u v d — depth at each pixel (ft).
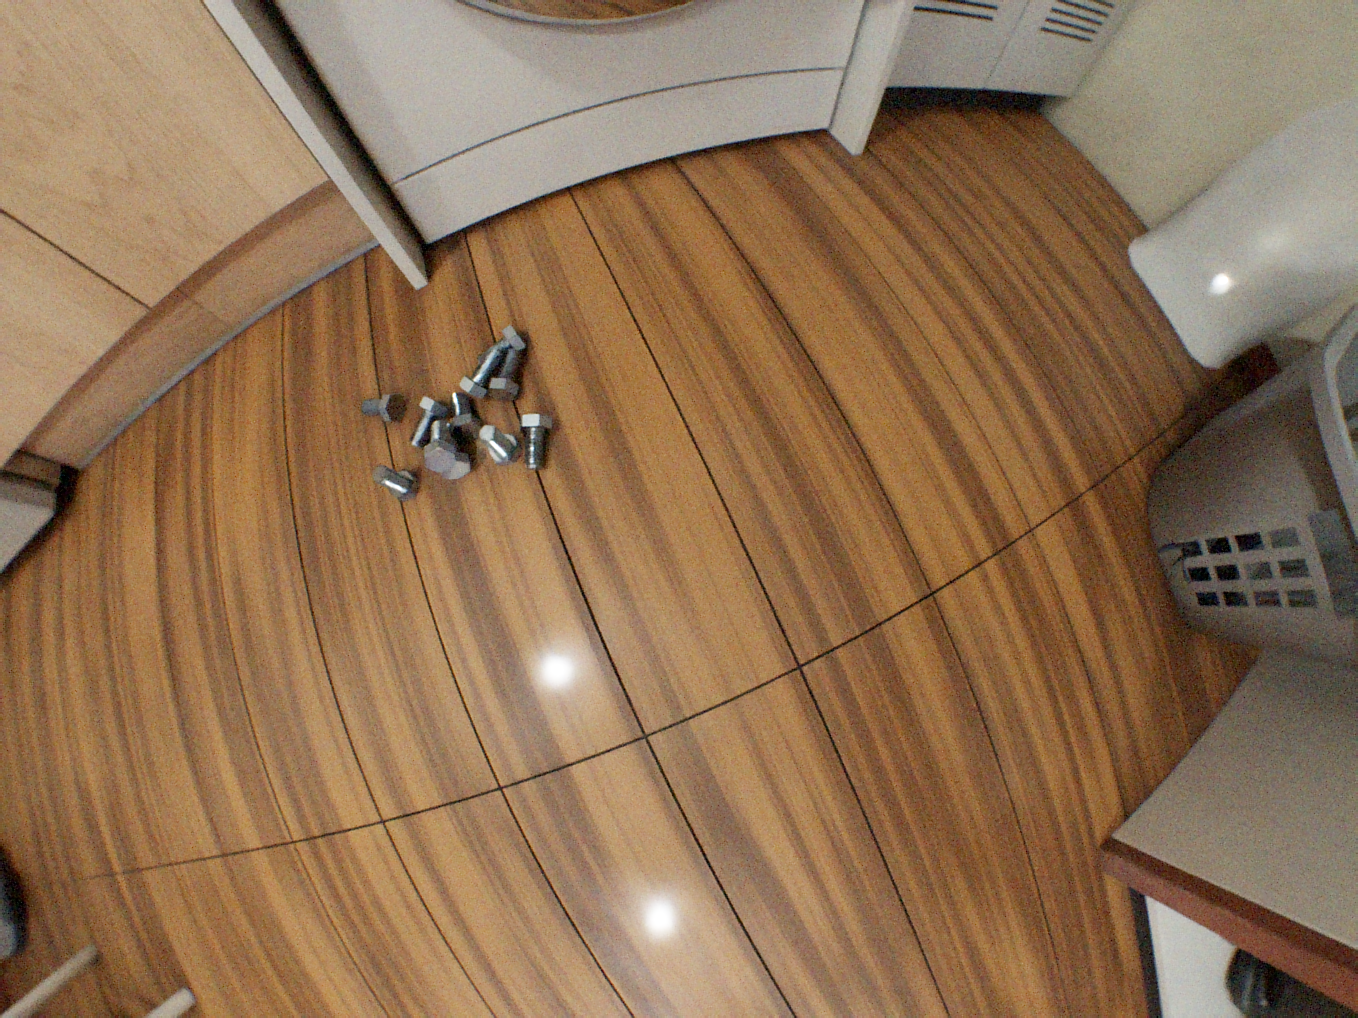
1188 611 1.204
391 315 1.508
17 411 0.788
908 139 1.788
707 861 1.127
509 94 1.098
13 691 1.050
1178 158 1.362
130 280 0.852
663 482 1.362
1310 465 0.618
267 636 1.230
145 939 0.844
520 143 1.302
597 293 1.515
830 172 1.692
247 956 0.910
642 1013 0.977
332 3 0.582
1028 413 1.437
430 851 1.096
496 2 0.730
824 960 1.027
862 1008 0.971
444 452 1.197
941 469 1.382
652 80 1.244
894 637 1.265
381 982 0.952
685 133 1.534
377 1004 0.923
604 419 1.406
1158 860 0.840
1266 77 0.730
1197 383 1.518
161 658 1.182
